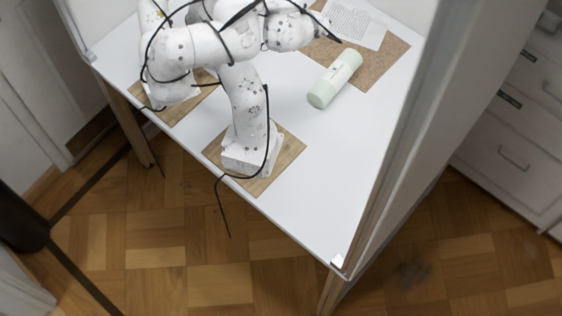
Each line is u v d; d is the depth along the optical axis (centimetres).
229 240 198.3
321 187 125.7
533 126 153.6
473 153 187.2
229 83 106.9
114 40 149.6
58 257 194.5
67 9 128.6
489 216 200.9
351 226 120.8
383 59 143.9
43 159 198.1
